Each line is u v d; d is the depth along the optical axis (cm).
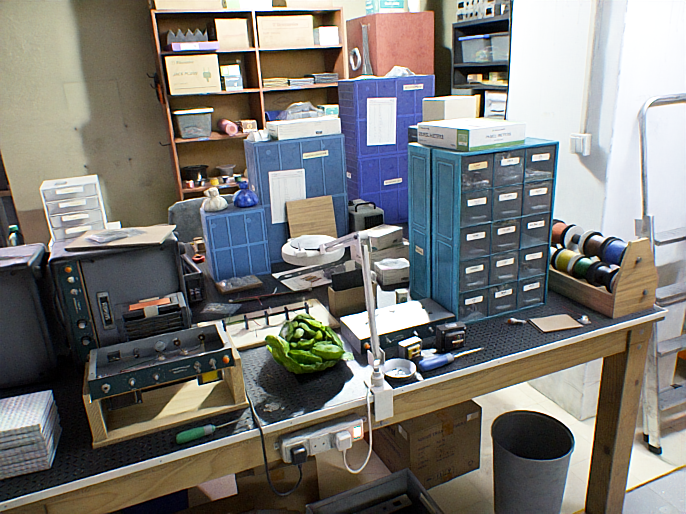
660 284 239.9
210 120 409.5
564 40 216.2
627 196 215.7
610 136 204.0
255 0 362.4
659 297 211.4
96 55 370.7
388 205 264.5
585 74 207.6
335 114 408.4
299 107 420.3
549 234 163.4
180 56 345.9
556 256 191.2
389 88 246.4
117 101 384.0
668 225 230.3
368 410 128.4
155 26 342.2
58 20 356.6
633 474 214.7
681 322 254.0
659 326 248.6
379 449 229.6
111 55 374.2
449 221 153.0
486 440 238.8
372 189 258.5
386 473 223.0
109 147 390.8
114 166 395.8
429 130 159.2
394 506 185.3
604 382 177.6
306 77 414.3
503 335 154.3
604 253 162.7
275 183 213.3
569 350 157.2
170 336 131.7
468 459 218.3
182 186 392.8
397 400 137.8
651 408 221.8
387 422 135.8
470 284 157.8
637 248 155.2
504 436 201.0
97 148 388.0
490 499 206.7
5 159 368.5
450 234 153.8
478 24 392.5
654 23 194.9
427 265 168.4
